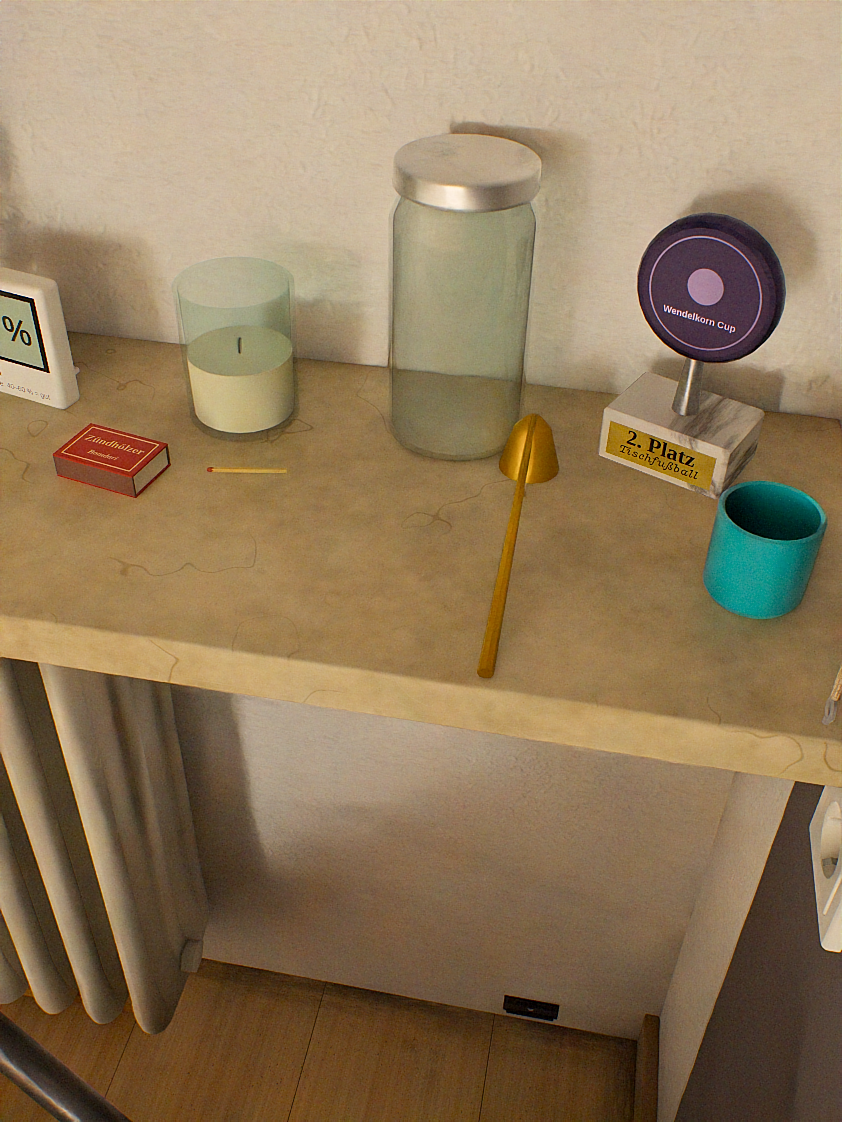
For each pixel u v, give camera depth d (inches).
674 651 21.15
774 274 22.35
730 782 36.81
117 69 25.78
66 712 29.88
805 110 23.56
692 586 22.64
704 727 19.80
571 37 23.53
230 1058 46.94
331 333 29.07
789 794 28.07
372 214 26.82
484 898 43.51
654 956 43.79
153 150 26.85
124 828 35.56
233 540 23.48
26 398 27.53
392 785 40.22
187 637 21.17
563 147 24.98
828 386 27.38
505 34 23.74
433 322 28.31
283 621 21.57
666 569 23.04
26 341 26.23
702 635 21.51
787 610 21.79
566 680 20.49
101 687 32.22
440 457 26.05
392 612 21.84
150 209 27.83
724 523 21.16
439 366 29.08
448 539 23.66
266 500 24.60
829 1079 21.40
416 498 24.78
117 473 24.32
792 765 19.98
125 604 21.86
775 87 23.39
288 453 26.05
